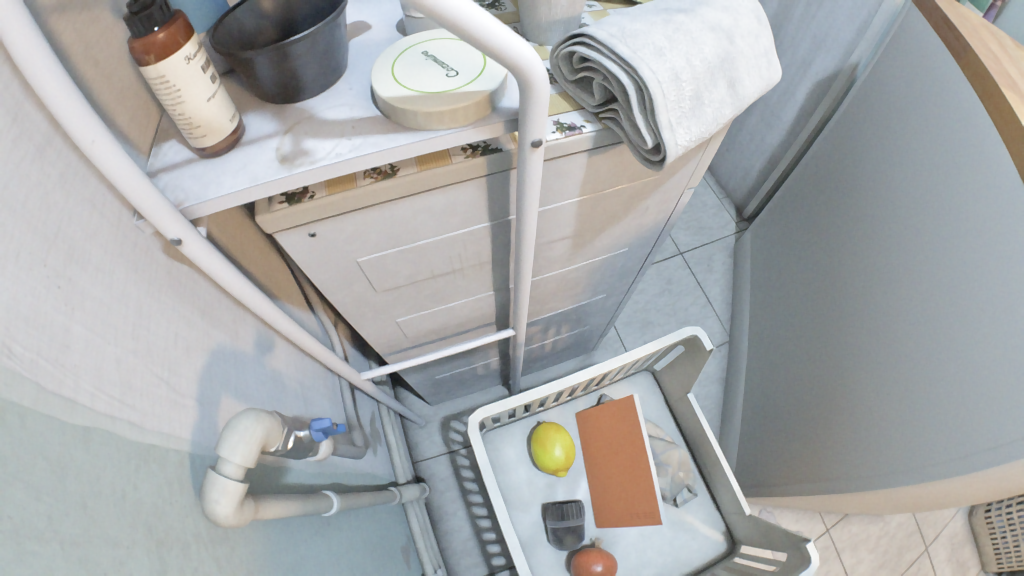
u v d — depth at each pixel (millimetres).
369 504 458
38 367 119
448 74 274
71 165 177
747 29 331
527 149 281
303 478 372
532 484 661
